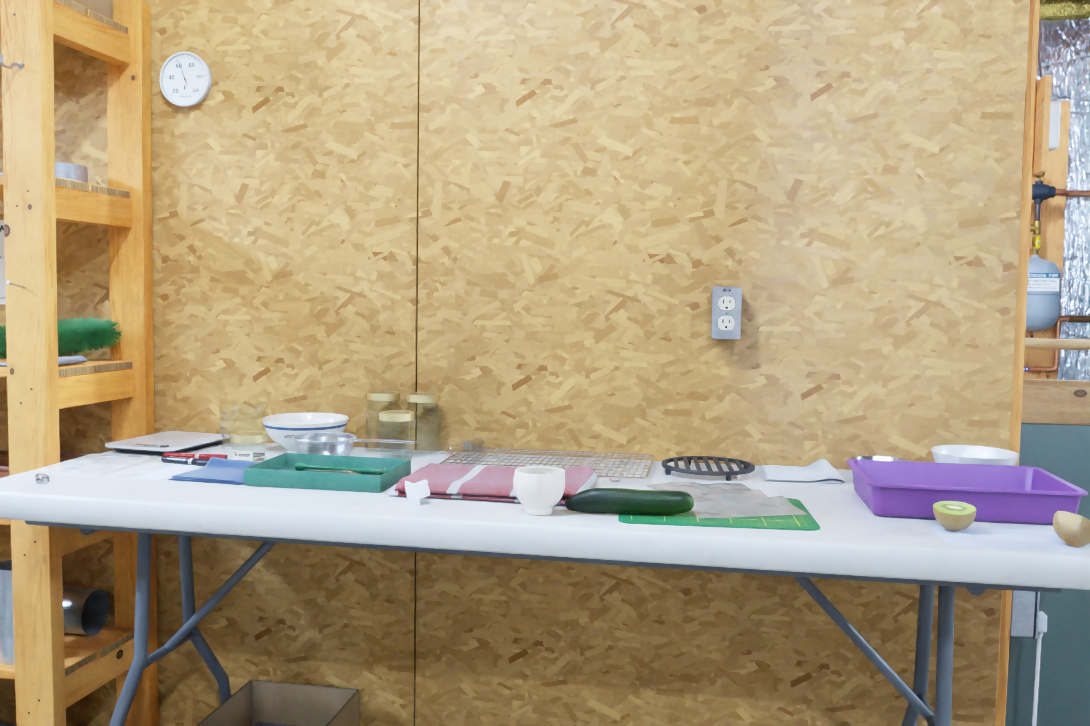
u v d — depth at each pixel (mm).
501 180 1993
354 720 2060
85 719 2259
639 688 2007
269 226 2094
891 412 1879
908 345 1866
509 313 2008
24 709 1857
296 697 2110
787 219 1893
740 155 1902
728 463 1837
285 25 2059
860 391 1888
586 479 1623
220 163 2106
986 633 1872
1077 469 2003
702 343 1939
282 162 2080
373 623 2108
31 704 1853
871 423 1888
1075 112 4007
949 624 1502
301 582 2133
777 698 1955
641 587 1993
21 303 1802
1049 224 4035
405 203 2035
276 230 2092
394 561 2090
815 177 1878
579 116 1955
